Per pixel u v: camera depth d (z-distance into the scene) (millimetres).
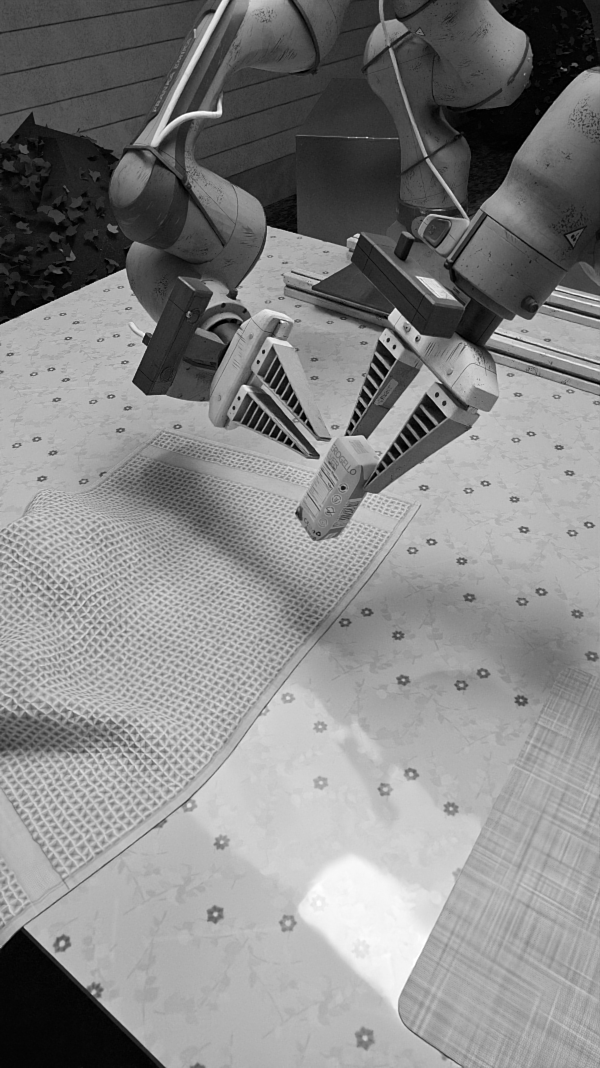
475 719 734
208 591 861
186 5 3004
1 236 2224
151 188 751
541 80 4030
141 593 848
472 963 573
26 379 1216
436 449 669
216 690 760
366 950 582
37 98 2696
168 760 697
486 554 905
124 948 584
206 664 784
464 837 647
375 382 711
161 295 856
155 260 868
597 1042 534
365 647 801
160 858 636
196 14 3053
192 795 677
